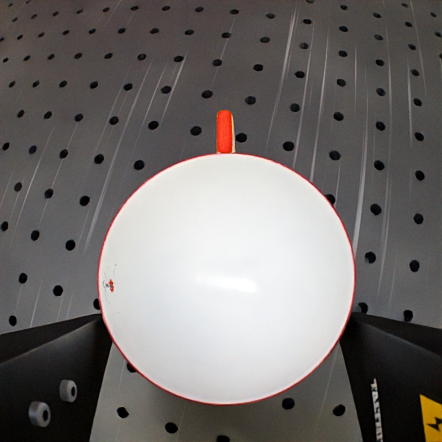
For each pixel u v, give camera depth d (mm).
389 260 174
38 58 238
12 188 206
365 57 211
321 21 223
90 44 235
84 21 245
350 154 192
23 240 195
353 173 189
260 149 197
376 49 213
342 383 159
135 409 163
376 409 88
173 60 222
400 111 198
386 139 193
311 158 193
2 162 213
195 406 162
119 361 171
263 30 224
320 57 213
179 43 226
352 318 117
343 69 209
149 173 199
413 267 179
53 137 213
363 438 93
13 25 259
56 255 190
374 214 193
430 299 165
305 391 160
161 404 163
